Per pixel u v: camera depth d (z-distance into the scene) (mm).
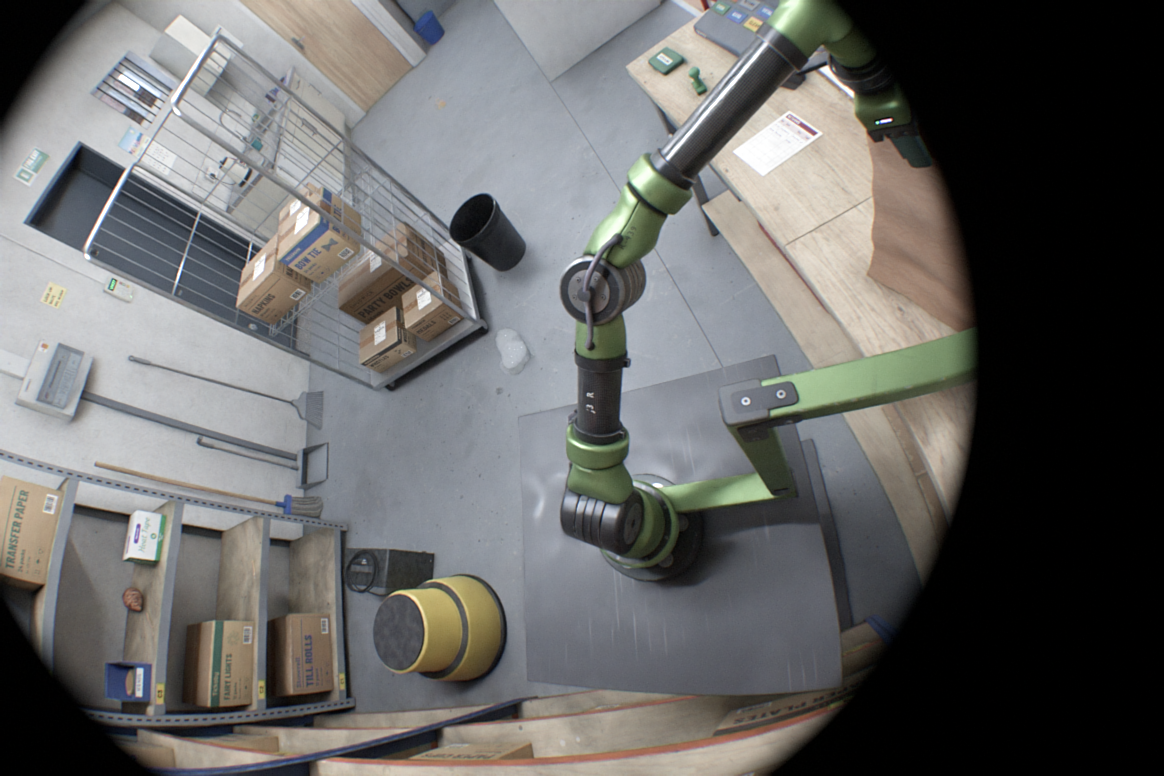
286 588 2526
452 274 2546
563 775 594
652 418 810
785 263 1377
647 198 391
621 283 433
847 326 670
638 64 1206
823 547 574
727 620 616
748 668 572
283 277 1942
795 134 836
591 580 768
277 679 1958
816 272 730
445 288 2327
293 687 1884
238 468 2655
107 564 1861
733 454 701
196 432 2520
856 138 749
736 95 324
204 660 1705
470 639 1599
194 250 3387
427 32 4399
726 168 916
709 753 498
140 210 3123
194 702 1646
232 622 1821
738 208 1550
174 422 2432
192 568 2168
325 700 2036
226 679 1686
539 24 2609
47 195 2392
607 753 599
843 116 779
